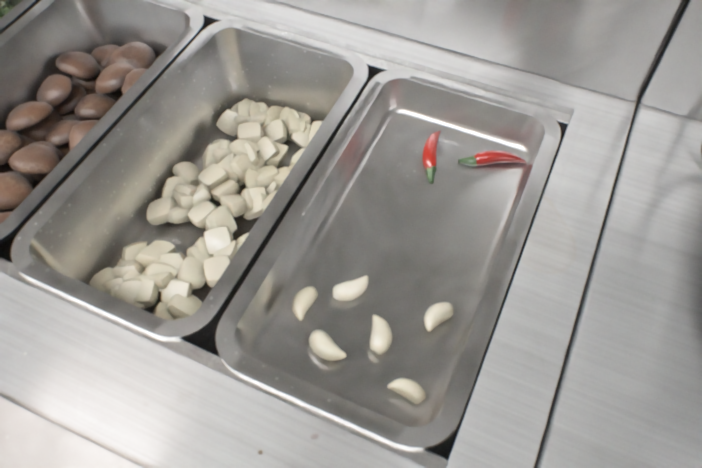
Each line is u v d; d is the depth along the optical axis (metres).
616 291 0.452
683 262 0.466
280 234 0.488
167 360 0.426
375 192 0.557
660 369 0.419
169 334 0.440
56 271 0.471
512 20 0.550
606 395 0.409
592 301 0.448
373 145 0.588
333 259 0.517
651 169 0.517
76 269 0.544
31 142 0.636
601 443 0.391
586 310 0.444
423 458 0.393
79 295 0.459
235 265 0.472
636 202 0.498
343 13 0.623
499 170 0.569
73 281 0.466
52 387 0.416
